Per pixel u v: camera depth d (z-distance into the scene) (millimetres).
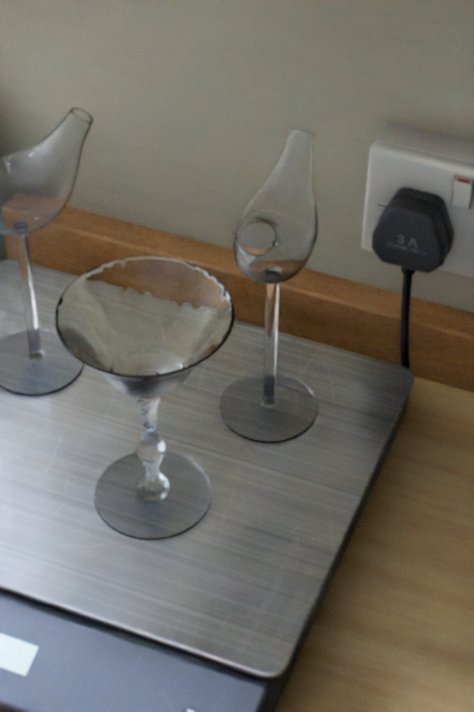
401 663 893
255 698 833
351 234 1047
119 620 859
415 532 967
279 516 917
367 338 1068
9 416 976
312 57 961
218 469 945
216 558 893
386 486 995
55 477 938
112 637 859
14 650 861
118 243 1101
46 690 847
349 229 1044
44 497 926
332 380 1004
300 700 874
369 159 955
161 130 1050
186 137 1046
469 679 886
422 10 908
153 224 1113
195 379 1003
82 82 1049
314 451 957
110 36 1012
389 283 1063
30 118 1090
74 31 1021
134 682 844
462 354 1044
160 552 896
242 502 925
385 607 923
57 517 915
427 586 935
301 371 1010
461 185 933
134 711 836
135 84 1032
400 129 963
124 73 1029
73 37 1025
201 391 995
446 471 1006
